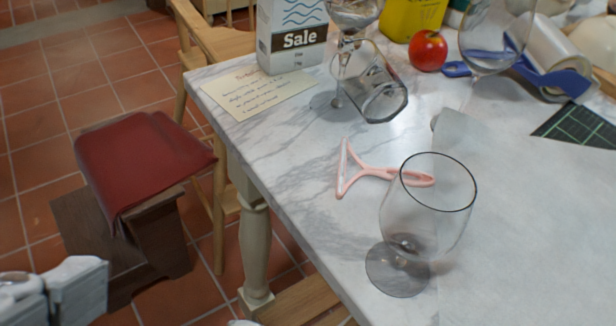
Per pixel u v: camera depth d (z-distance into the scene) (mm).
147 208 989
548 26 659
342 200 485
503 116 625
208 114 588
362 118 591
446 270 428
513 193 512
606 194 520
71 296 112
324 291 1116
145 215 1038
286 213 469
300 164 520
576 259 447
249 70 649
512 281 423
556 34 639
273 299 1053
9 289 99
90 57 2125
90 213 1204
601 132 616
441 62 664
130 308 1223
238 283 1319
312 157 530
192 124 1820
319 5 596
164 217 1088
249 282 973
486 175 531
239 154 533
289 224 472
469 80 686
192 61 1155
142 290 1269
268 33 594
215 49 857
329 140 554
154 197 1009
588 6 1003
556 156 564
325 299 1099
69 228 1160
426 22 730
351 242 446
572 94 646
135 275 1162
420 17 714
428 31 670
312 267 1382
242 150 529
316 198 484
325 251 436
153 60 2141
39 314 97
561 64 611
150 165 1073
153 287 1280
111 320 1189
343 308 1085
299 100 608
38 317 97
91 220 1187
